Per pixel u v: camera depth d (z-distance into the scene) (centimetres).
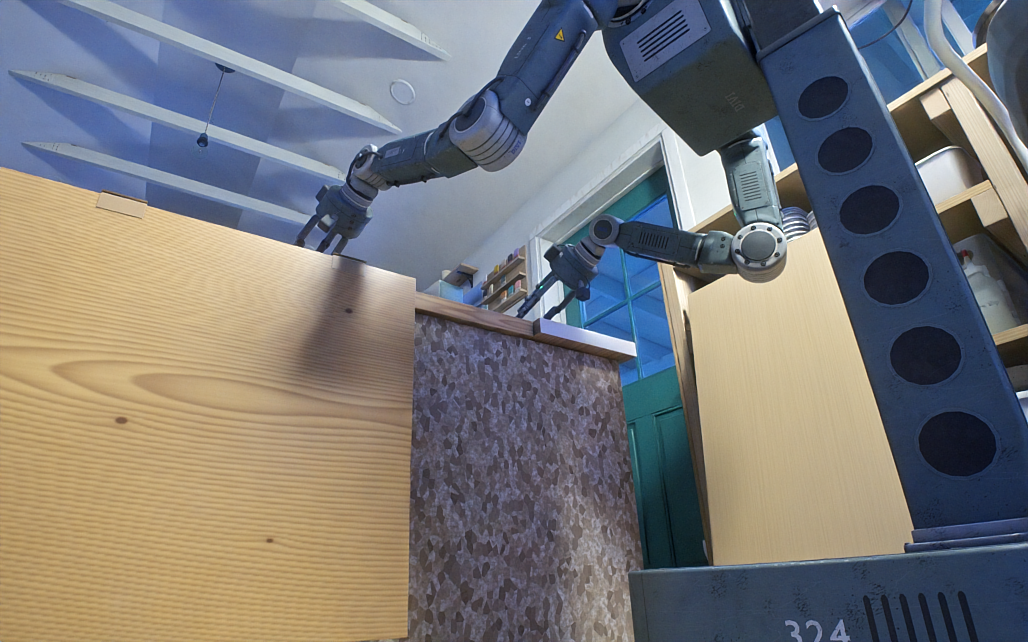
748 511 107.0
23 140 309.3
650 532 219.1
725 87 84.3
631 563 112.6
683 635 46.6
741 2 84.8
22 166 327.4
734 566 45.4
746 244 99.6
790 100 69.0
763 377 114.3
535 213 322.5
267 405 77.2
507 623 92.6
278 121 339.3
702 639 45.3
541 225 311.5
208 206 423.9
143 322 72.3
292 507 73.5
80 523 59.8
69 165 342.3
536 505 105.1
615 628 104.3
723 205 205.7
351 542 75.9
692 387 134.1
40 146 314.9
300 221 396.5
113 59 283.3
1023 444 43.7
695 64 80.3
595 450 119.0
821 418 100.6
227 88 322.2
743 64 80.4
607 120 276.7
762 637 42.0
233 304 80.3
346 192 104.5
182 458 68.5
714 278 153.2
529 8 244.0
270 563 69.2
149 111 299.5
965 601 33.8
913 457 49.3
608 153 274.2
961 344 48.9
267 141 355.6
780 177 124.3
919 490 48.3
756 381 115.4
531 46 79.2
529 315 304.6
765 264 97.4
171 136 352.6
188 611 62.2
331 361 85.4
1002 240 92.1
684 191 222.7
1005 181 86.9
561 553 104.1
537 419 113.3
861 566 38.7
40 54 263.7
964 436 46.9
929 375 50.2
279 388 79.1
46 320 65.9
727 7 78.5
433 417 100.0
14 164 323.3
